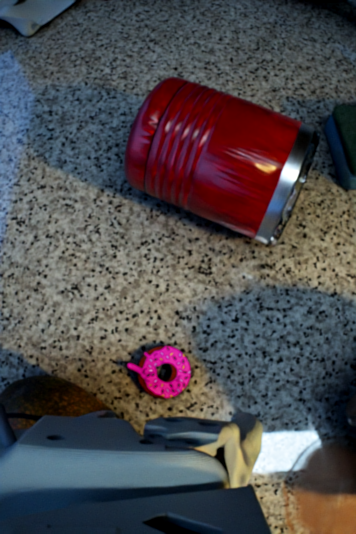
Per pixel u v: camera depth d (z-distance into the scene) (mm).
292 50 367
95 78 359
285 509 256
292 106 346
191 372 286
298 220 316
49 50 373
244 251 309
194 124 243
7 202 325
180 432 96
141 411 279
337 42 372
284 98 349
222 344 291
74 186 327
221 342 291
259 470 265
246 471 124
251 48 367
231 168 242
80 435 92
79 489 81
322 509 254
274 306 298
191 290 302
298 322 294
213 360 288
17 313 299
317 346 289
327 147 334
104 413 165
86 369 287
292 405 278
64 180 329
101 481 81
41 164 334
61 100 352
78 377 286
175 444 92
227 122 242
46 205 323
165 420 105
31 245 314
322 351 288
